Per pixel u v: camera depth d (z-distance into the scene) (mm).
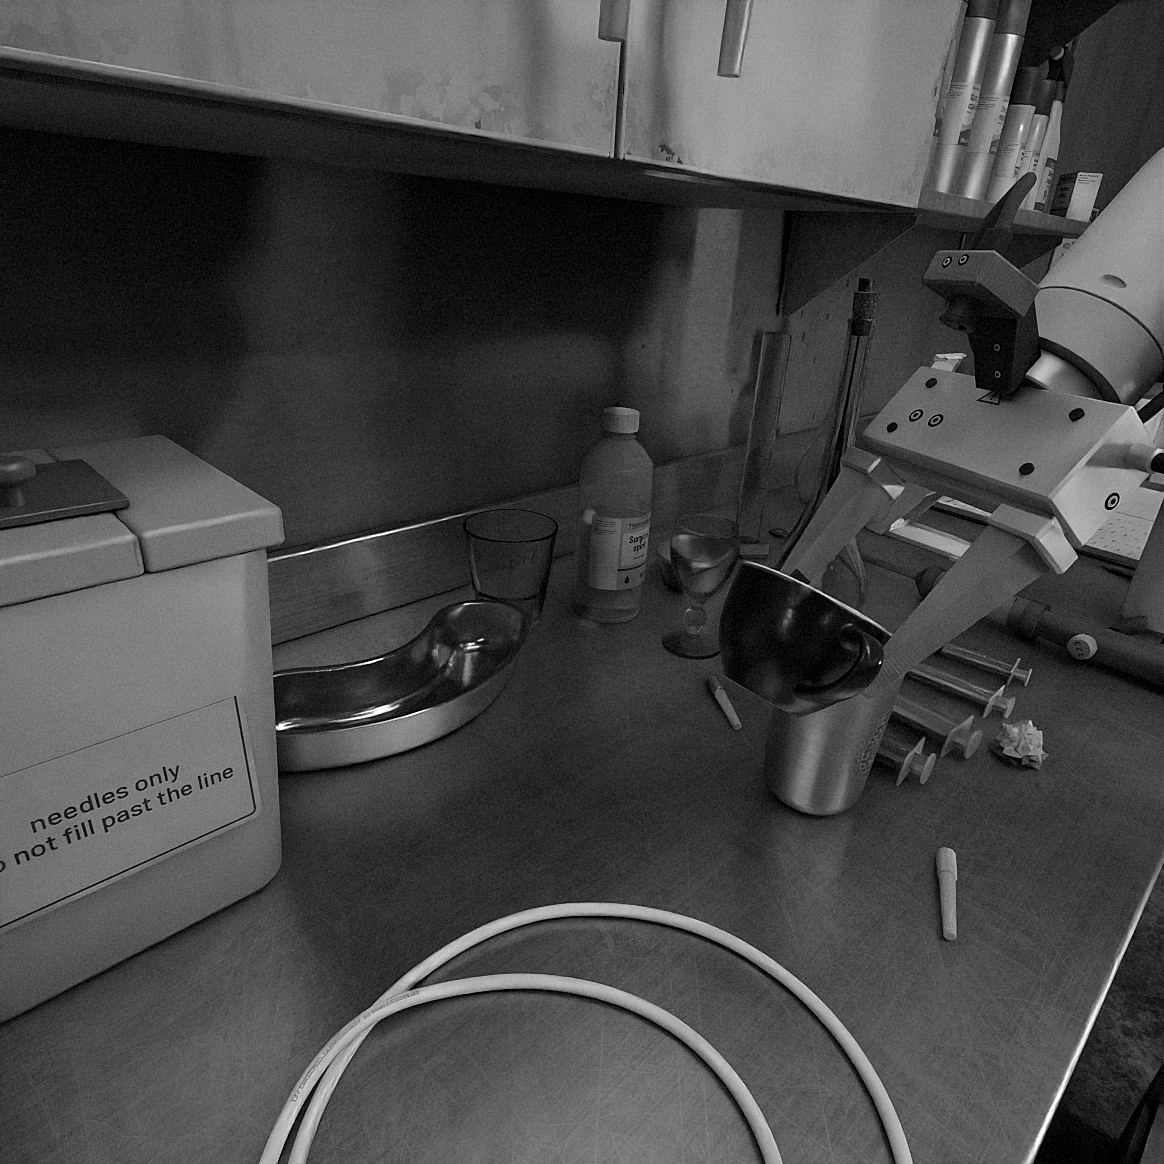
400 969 370
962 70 927
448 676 613
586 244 753
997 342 364
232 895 393
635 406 885
